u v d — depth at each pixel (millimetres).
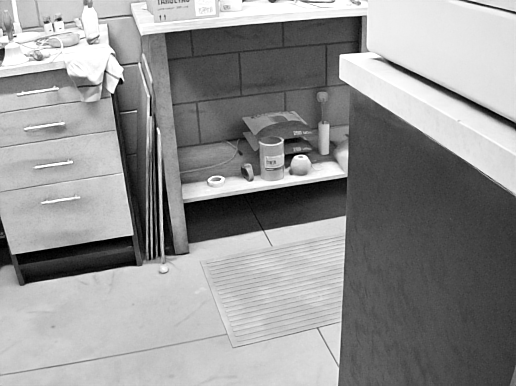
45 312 1724
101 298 1787
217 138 2457
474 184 459
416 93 542
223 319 1671
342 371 890
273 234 2116
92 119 1662
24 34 1897
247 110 2439
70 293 1815
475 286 478
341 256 1955
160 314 1706
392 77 598
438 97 529
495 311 452
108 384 1438
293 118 2253
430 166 527
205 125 2416
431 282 558
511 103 429
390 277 656
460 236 492
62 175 1711
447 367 546
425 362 594
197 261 1969
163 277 1887
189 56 2268
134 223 1875
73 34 1731
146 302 1763
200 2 1610
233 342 1576
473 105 504
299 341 1573
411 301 609
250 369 1479
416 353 614
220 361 1511
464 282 496
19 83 1552
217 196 1969
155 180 1867
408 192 580
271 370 1473
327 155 2230
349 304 811
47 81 1573
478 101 474
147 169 1831
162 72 1699
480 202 454
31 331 1638
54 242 1802
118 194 1792
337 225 2156
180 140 2414
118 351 1556
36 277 1904
